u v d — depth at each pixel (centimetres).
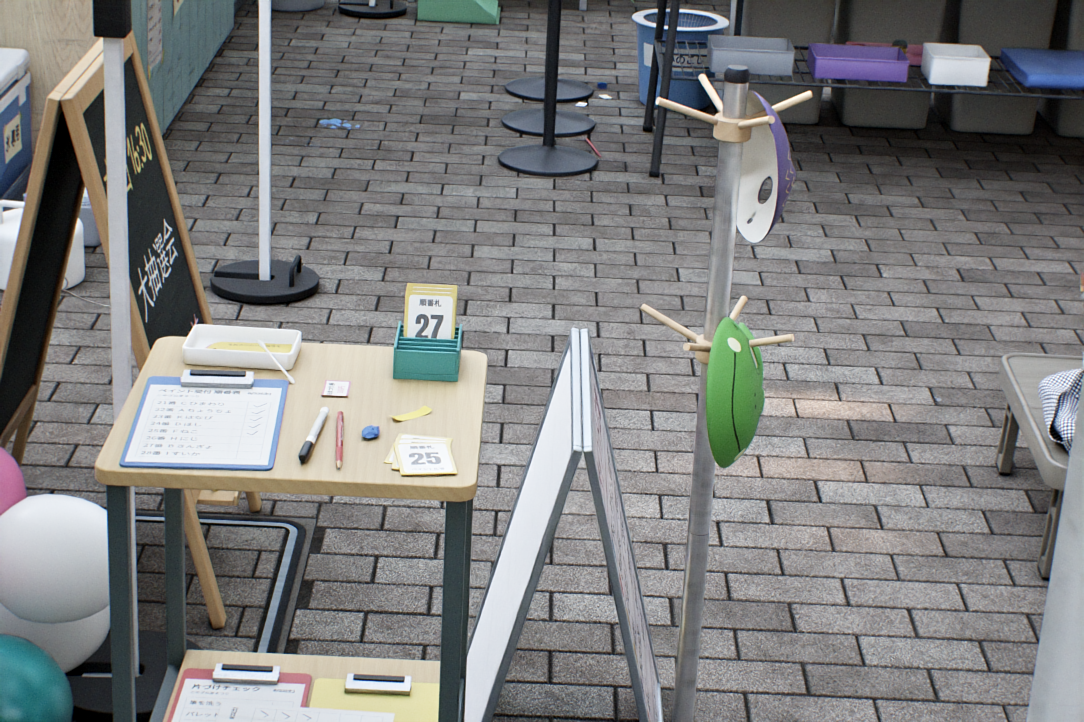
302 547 361.2
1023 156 618.2
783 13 626.0
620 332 465.5
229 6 698.6
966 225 551.9
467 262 504.6
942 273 514.3
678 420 420.7
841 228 544.2
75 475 383.1
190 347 248.2
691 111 216.5
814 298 492.8
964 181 590.4
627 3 792.5
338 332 457.0
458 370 244.3
